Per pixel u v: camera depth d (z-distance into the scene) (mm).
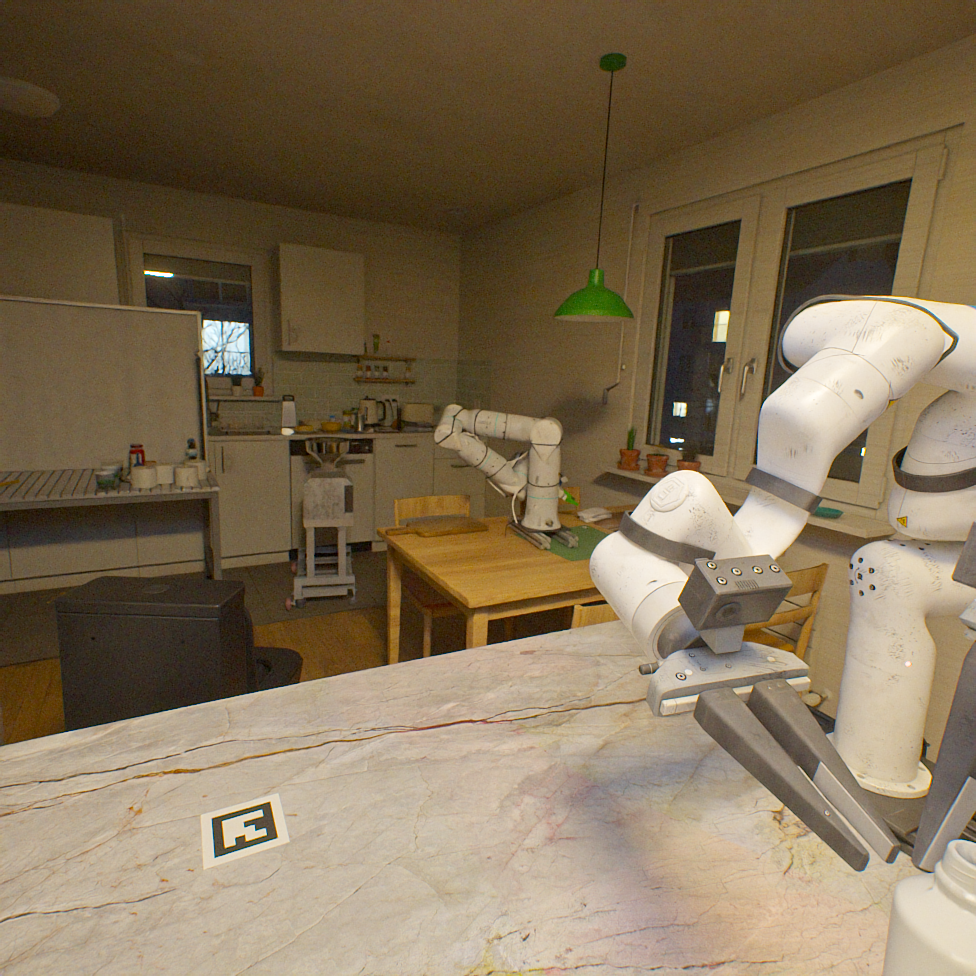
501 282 4525
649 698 477
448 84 2379
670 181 3052
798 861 728
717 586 447
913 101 2116
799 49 2060
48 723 2387
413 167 3380
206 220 4191
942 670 2121
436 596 2557
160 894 651
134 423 3635
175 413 3721
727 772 878
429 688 1063
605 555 612
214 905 639
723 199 2808
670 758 902
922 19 1893
